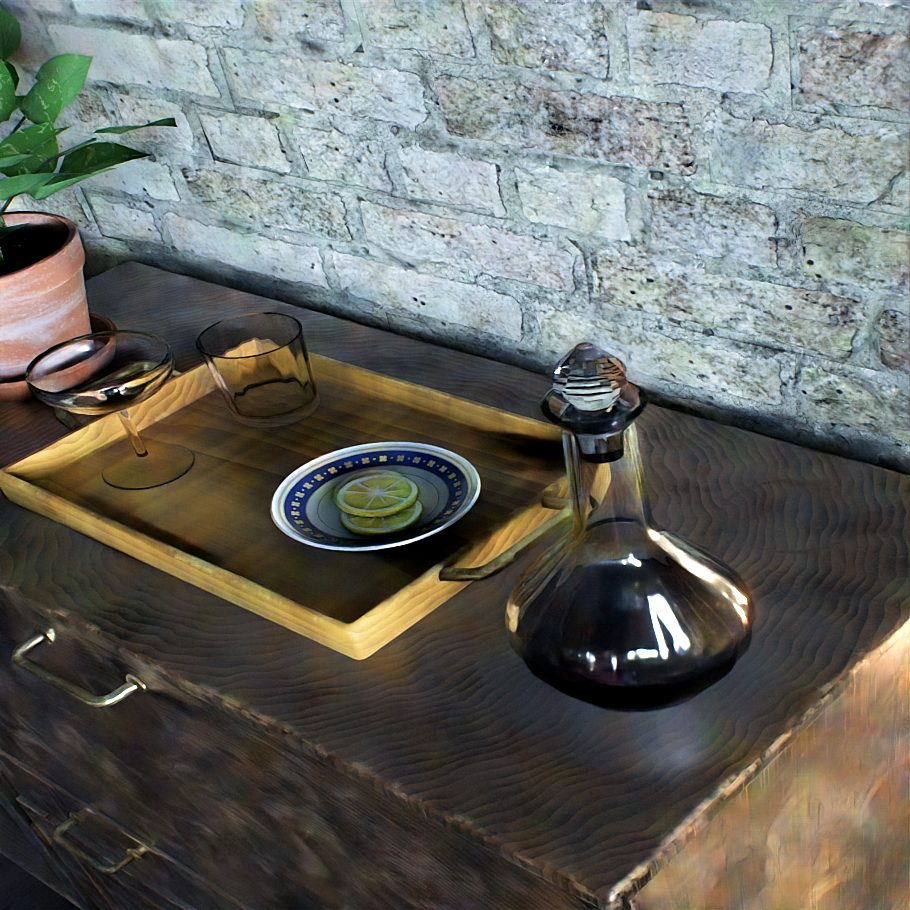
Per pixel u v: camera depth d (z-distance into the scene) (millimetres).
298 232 1279
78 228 1533
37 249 1196
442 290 1204
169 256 1458
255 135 1220
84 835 1524
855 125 843
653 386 1128
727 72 871
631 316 1085
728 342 1036
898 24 781
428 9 990
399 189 1151
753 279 980
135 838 1371
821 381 1003
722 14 846
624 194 996
